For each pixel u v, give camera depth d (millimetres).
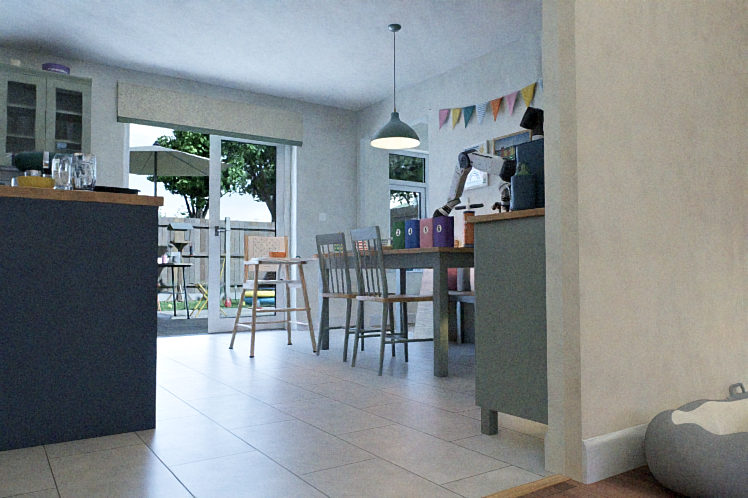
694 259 2030
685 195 2010
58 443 2032
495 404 2079
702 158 2086
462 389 2948
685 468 1478
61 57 4838
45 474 1720
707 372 2054
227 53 4780
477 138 4868
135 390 2186
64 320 2060
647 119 1891
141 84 5194
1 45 4600
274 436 2112
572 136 1690
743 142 2274
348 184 6401
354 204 6437
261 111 5804
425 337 5066
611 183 1765
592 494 1554
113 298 2154
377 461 1829
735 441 1447
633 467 1754
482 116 4778
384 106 6034
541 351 1912
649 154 1890
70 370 2066
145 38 4470
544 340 1902
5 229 1969
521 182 1971
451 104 5153
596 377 1690
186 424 2282
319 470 1748
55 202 2057
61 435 2043
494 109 4668
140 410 2194
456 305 5045
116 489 1599
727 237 2172
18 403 1973
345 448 1965
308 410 2508
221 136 5791
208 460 1844
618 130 1796
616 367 1747
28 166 2997
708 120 2121
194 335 5521
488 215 2107
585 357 1664
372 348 4544
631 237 1816
